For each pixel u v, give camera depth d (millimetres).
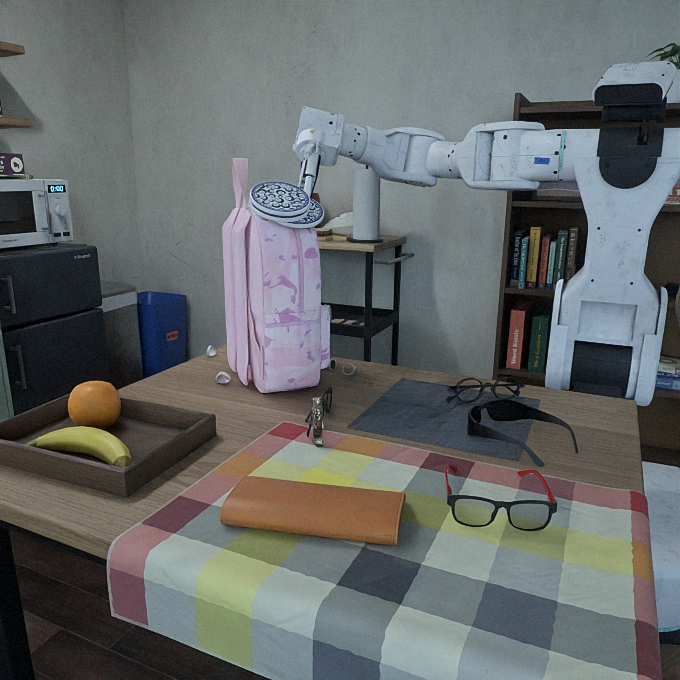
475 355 2667
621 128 1103
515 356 2324
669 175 1070
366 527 591
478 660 450
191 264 3223
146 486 706
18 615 819
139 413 886
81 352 2362
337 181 2747
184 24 2889
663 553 1204
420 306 2722
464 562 570
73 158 2856
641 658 450
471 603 514
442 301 2672
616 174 1097
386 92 2553
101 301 2427
